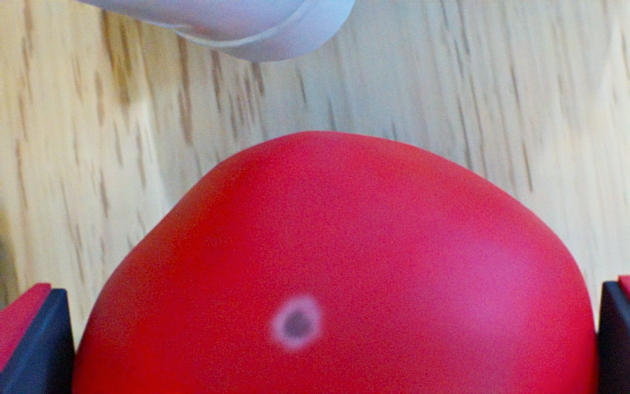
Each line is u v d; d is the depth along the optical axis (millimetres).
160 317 102
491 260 101
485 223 105
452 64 157
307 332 97
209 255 103
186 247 105
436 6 157
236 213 105
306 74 160
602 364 119
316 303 98
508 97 156
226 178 110
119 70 163
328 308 98
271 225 102
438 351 96
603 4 154
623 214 155
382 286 98
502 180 157
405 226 102
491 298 99
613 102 155
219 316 99
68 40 164
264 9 128
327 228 102
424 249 100
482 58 156
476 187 112
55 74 164
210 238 104
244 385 97
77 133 164
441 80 157
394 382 95
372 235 101
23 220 166
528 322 100
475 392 96
